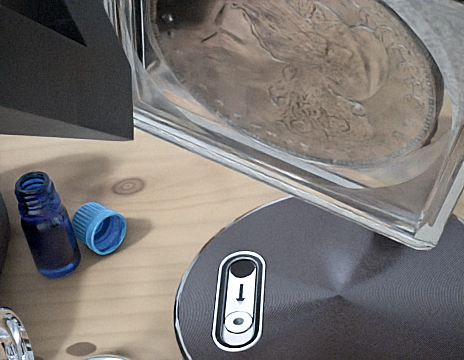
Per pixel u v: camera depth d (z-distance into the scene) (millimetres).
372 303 392
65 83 104
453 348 368
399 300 391
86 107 110
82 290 453
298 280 408
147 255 465
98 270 462
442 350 368
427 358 366
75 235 470
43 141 550
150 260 462
